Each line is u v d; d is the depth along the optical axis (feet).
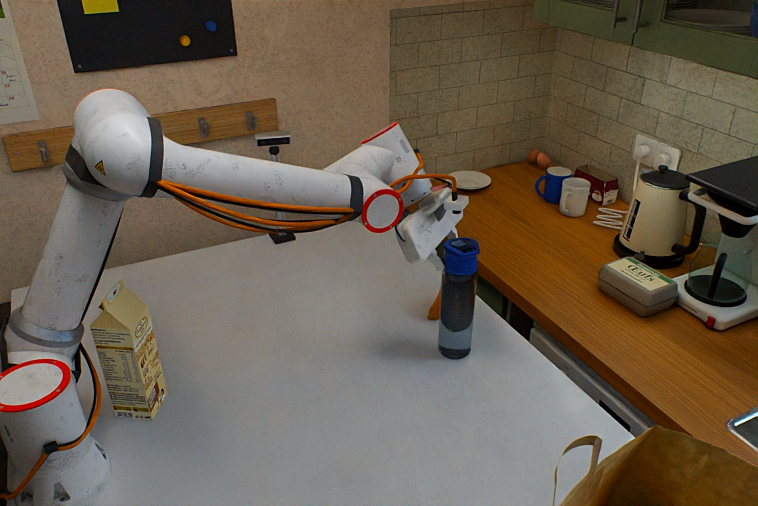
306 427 3.857
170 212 5.976
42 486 3.253
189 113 5.577
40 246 5.602
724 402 4.032
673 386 4.163
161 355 4.456
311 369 4.317
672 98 5.796
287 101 5.983
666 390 4.131
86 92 5.209
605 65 6.434
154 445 3.741
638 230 5.395
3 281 5.599
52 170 5.364
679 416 3.930
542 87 7.185
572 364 4.746
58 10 4.869
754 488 2.609
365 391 4.127
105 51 5.110
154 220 5.944
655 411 4.026
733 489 2.675
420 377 4.240
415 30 6.202
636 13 4.353
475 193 6.767
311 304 4.984
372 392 4.118
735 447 3.712
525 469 3.570
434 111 6.710
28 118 5.098
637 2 4.326
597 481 2.647
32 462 3.180
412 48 6.274
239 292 5.137
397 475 3.540
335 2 5.760
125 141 2.864
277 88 5.885
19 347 3.399
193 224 6.130
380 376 4.251
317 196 3.331
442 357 4.417
